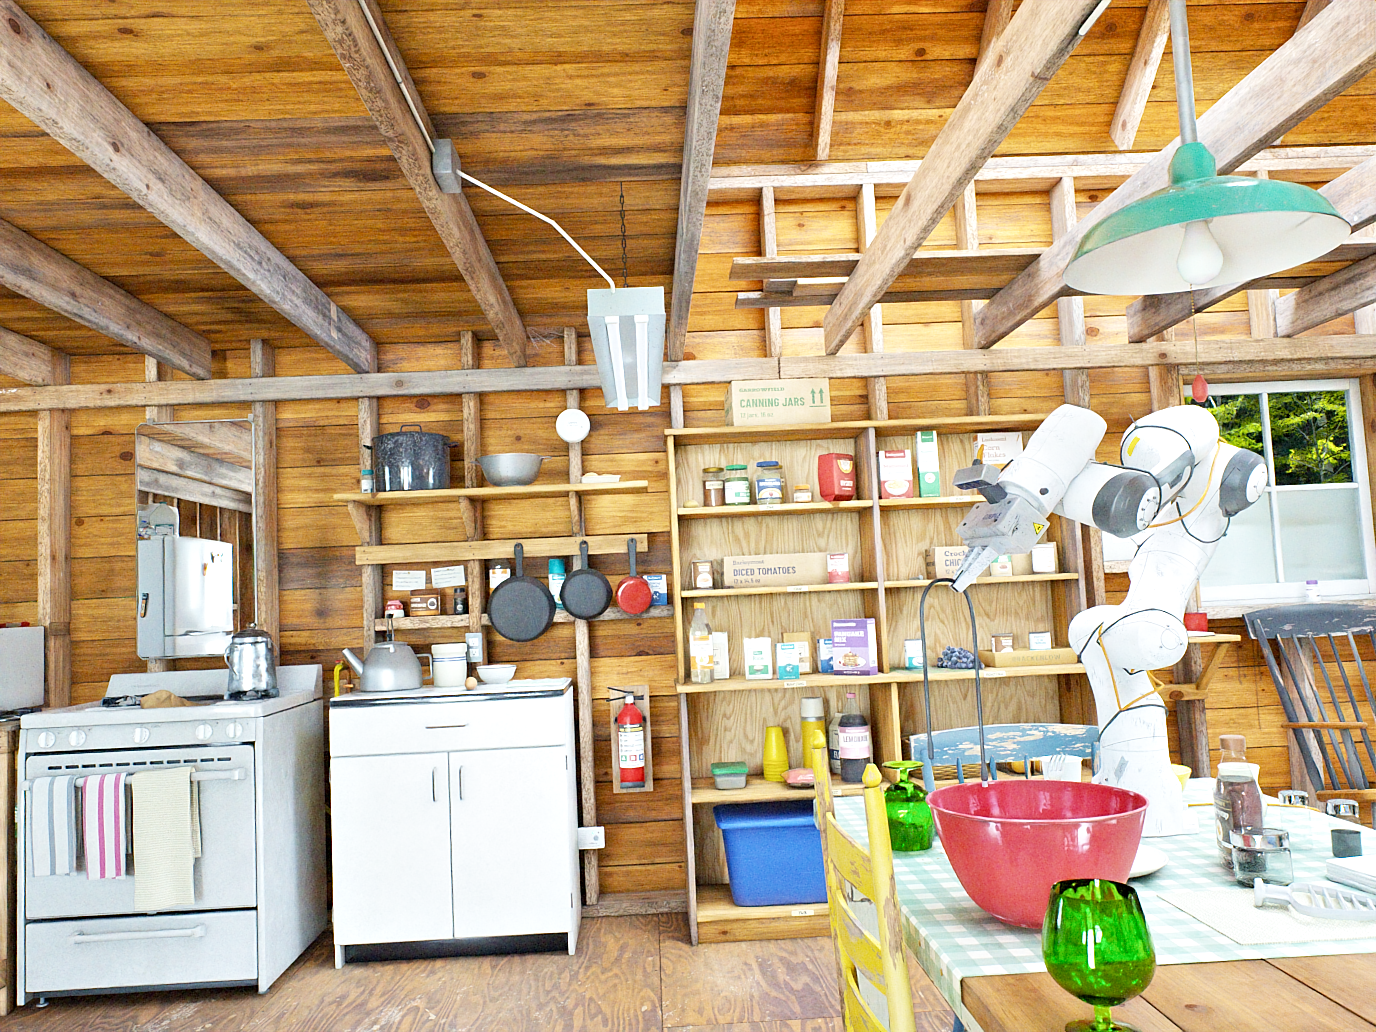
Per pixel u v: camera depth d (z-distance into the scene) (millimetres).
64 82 1984
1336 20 2024
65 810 3264
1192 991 1133
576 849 3915
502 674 3930
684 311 3445
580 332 4292
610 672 4247
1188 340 4429
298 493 4266
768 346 4301
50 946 3305
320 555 4248
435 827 3605
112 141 2159
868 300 3417
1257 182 1302
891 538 4165
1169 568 1864
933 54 4076
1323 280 3982
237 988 3435
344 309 3810
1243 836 1481
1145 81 4057
